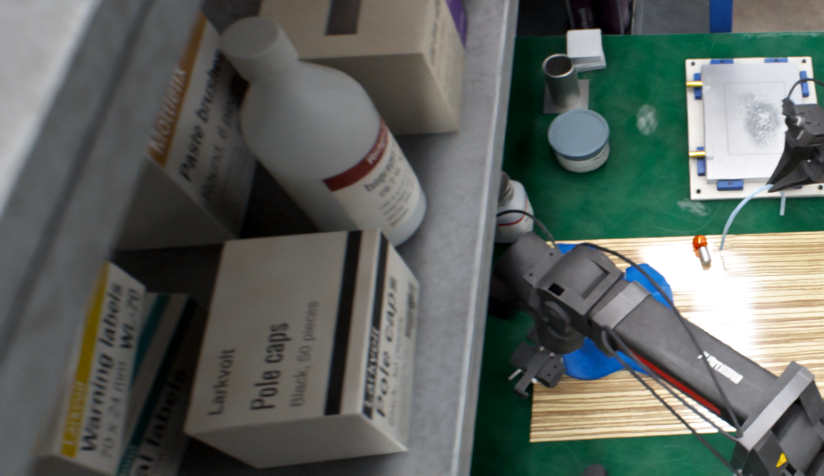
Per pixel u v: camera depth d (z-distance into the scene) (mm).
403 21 548
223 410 421
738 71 1277
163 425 464
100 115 162
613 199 1175
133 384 452
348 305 454
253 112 445
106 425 425
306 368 434
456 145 603
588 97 1267
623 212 1165
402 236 551
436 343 524
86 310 155
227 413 421
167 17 183
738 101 1247
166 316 473
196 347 490
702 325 1080
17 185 141
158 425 460
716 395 678
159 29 180
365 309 453
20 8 174
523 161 1202
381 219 524
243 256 466
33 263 143
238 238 554
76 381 409
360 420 432
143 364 458
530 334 892
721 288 1109
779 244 1147
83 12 159
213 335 442
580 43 1280
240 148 567
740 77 1271
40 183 146
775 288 1112
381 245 480
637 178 1195
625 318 722
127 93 169
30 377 142
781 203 1131
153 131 176
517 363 899
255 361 435
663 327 715
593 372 1038
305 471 481
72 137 153
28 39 170
